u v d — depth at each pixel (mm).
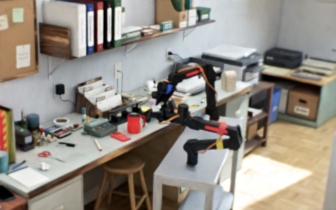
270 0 5606
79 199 2827
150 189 4056
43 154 2878
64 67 3390
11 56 3012
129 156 3587
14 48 3016
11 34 2976
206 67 3281
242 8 5143
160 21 3994
